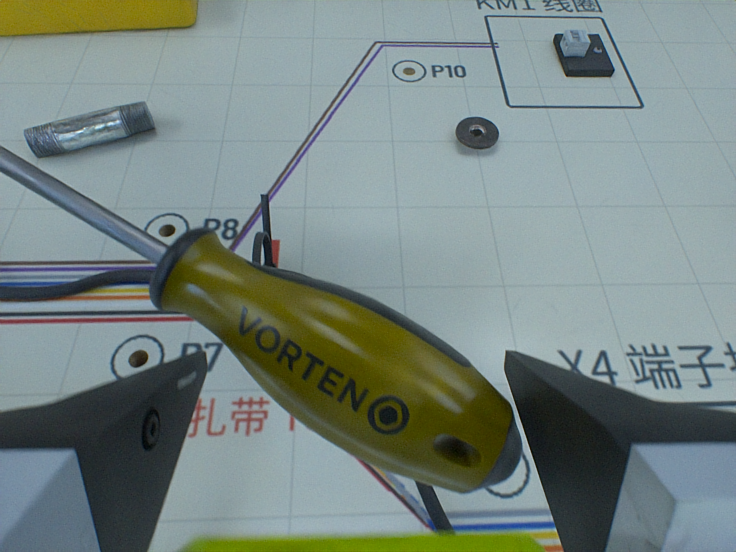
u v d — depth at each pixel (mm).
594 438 86
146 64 317
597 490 85
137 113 273
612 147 294
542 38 347
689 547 68
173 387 110
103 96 300
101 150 278
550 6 369
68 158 274
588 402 94
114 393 98
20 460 69
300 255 246
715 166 288
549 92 317
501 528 186
